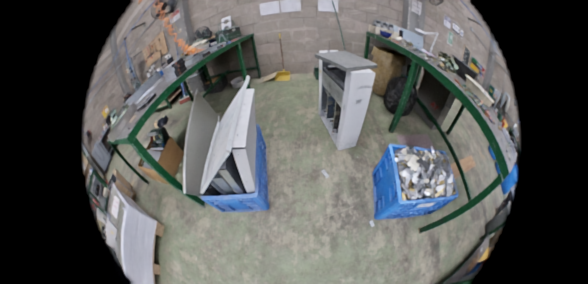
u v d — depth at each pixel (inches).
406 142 50.08
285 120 61.82
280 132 57.25
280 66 90.62
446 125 56.34
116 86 51.01
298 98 72.71
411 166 24.96
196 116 31.46
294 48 80.64
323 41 76.03
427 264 18.47
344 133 43.46
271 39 75.55
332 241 30.90
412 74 33.64
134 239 11.80
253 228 33.86
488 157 33.53
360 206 36.52
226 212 36.62
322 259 27.81
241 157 21.80
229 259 26.96
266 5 56.84
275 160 48.71
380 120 59.53
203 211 36.09
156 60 67.59
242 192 30.71
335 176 43.62
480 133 49.35
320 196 39.72
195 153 29.27
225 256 27.40
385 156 33.99
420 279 15.74
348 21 63.39
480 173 30.40
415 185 23.15
